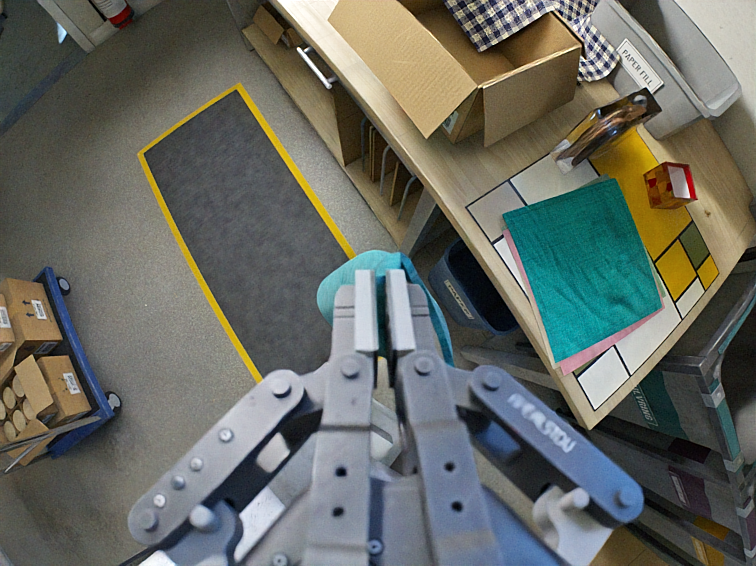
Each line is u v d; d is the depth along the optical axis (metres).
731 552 0.510
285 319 1.384
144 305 1.383
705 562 0.683
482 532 0.061
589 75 0.545
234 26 1.554
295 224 1.428
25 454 0.833
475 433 0.103
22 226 1.413
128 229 1.420
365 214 1.442
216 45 1.538
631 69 0.487
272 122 1.485
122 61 1.531
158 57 1.531
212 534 0.069
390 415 1.215
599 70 0.545
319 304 0.452
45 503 1.242
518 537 0.065
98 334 1.363
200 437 1.325
